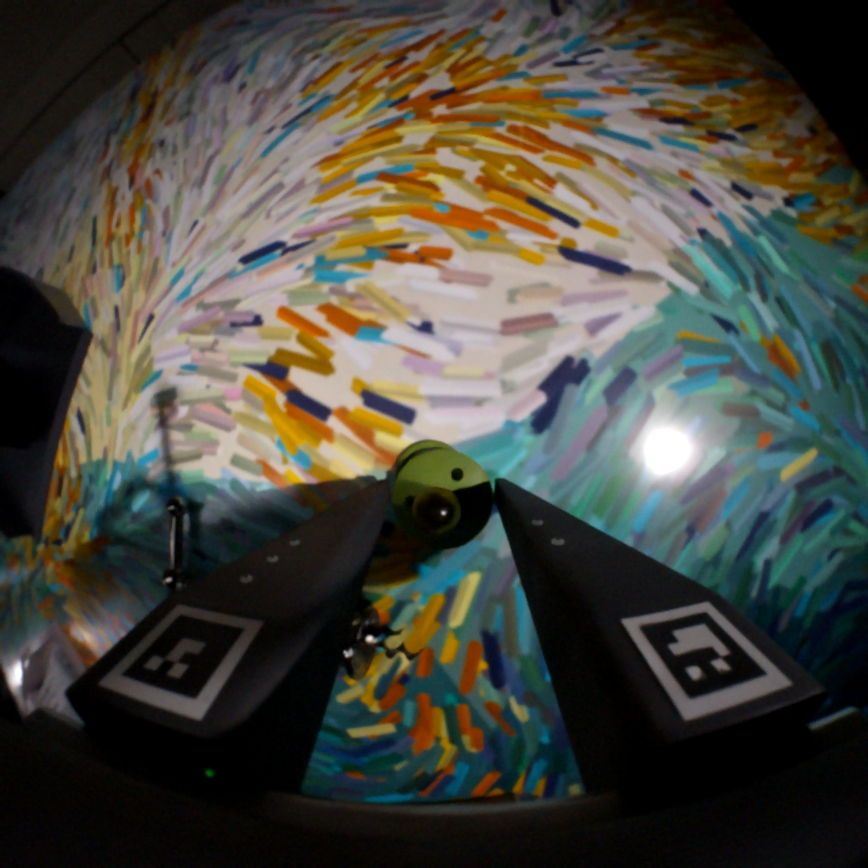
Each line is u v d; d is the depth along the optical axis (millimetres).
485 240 145
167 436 166
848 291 117
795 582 120
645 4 132
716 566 128
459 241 146
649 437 134
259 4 175
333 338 153
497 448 143
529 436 141
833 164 116
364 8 159
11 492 195
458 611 144
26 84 212
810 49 557
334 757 151
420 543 137
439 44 150
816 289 120
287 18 169
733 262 128
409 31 154
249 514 157
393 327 149
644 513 134
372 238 152
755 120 123
